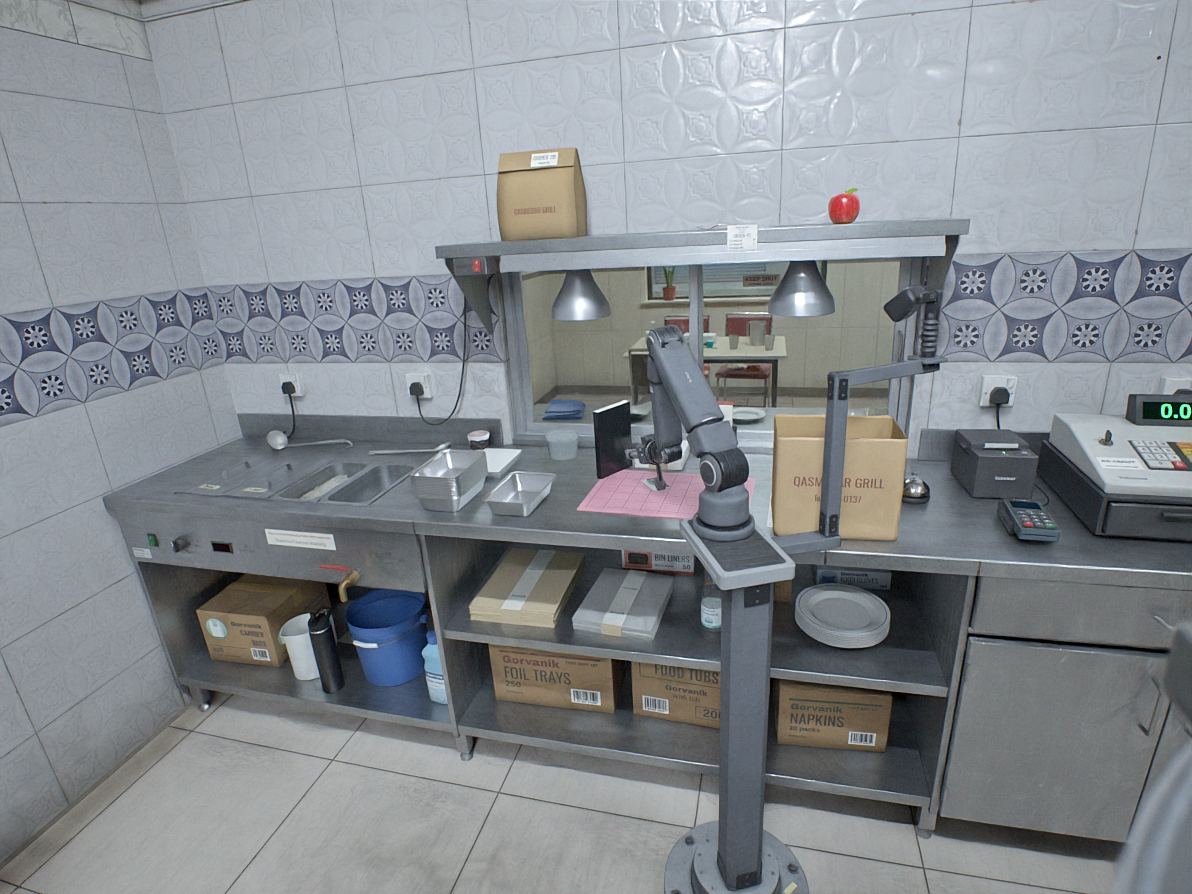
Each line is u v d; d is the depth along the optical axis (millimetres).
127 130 2060
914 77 1612
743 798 1395
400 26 1892
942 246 1442
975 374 1808
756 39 1674
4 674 1759
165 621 2213
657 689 1918
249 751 2134
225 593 2380
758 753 1361
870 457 1403
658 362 1403
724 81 1726
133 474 2128
